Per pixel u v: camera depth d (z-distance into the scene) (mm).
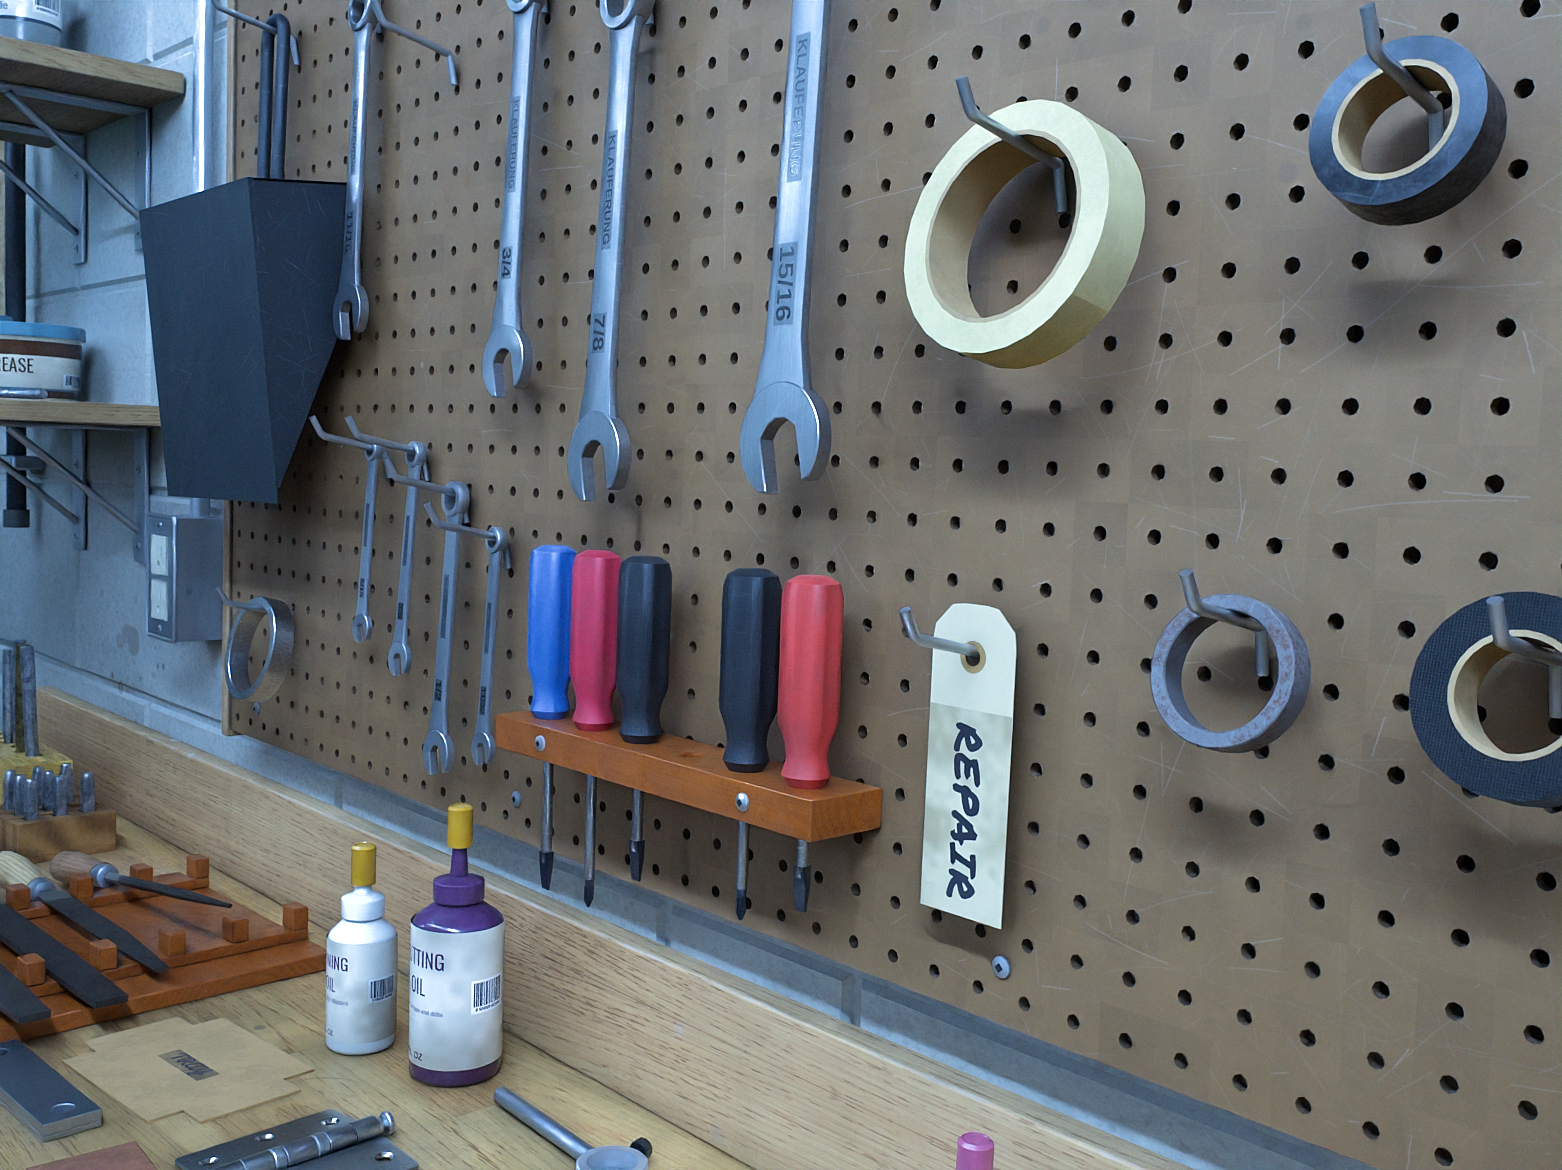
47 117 1446
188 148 1331
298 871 1156
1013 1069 668
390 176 1009
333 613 1088
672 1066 817
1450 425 492
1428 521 498
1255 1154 581
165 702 1417
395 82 1001
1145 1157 606
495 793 932
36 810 1281
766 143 733
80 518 1551
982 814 624
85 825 1300
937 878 643
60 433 1609
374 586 1041
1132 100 578
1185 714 533
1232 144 548
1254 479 545
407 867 1029
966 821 631
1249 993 551
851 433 695
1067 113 560
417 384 990
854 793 673
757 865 752
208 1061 875
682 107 780
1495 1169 488
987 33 630
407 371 999
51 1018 908
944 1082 673
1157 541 606
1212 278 555
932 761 644
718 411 765
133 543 1457
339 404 1072
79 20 1531
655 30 800
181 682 1376
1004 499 630
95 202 1510
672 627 797
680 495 789
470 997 851
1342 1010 525
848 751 702
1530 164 471
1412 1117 507
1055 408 615
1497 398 482
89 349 1535
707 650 776
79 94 1343
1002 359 576
